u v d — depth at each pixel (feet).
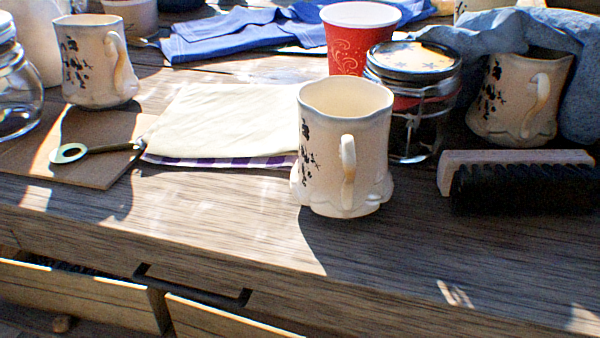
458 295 0.944
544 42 1.192
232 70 1.958
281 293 1.073
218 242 1.089
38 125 1.550
